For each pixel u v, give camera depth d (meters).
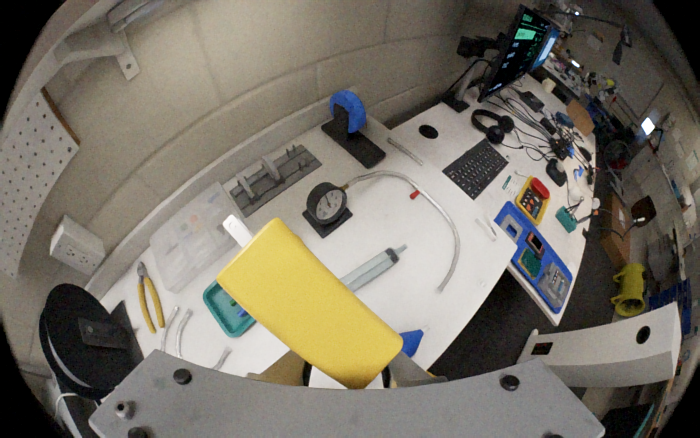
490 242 0.417
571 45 2.005
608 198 1.616
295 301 0.071
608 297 1.187
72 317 0.137
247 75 0.313
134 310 0.300
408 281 0.377
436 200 0.450
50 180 0.097
